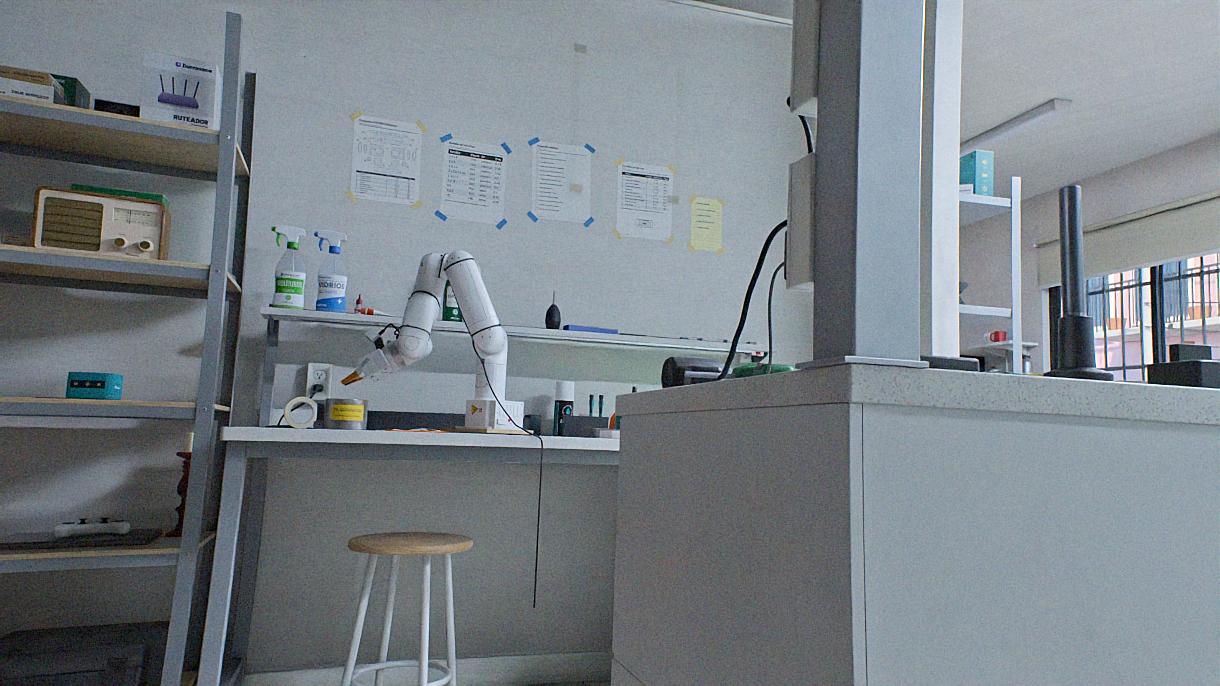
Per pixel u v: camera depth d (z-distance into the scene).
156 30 2.633
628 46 3.101
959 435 0.656
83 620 2.428
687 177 3.122
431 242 2.810
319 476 2.634
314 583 2.602
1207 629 0.703
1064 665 0.661
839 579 0.629
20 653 2.082
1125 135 5.078
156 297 2.554
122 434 2.494
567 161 2.984
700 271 3.100
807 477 0.679
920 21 0.684
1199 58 4.157
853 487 0.624
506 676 2.734
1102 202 5.686
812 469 0.673
